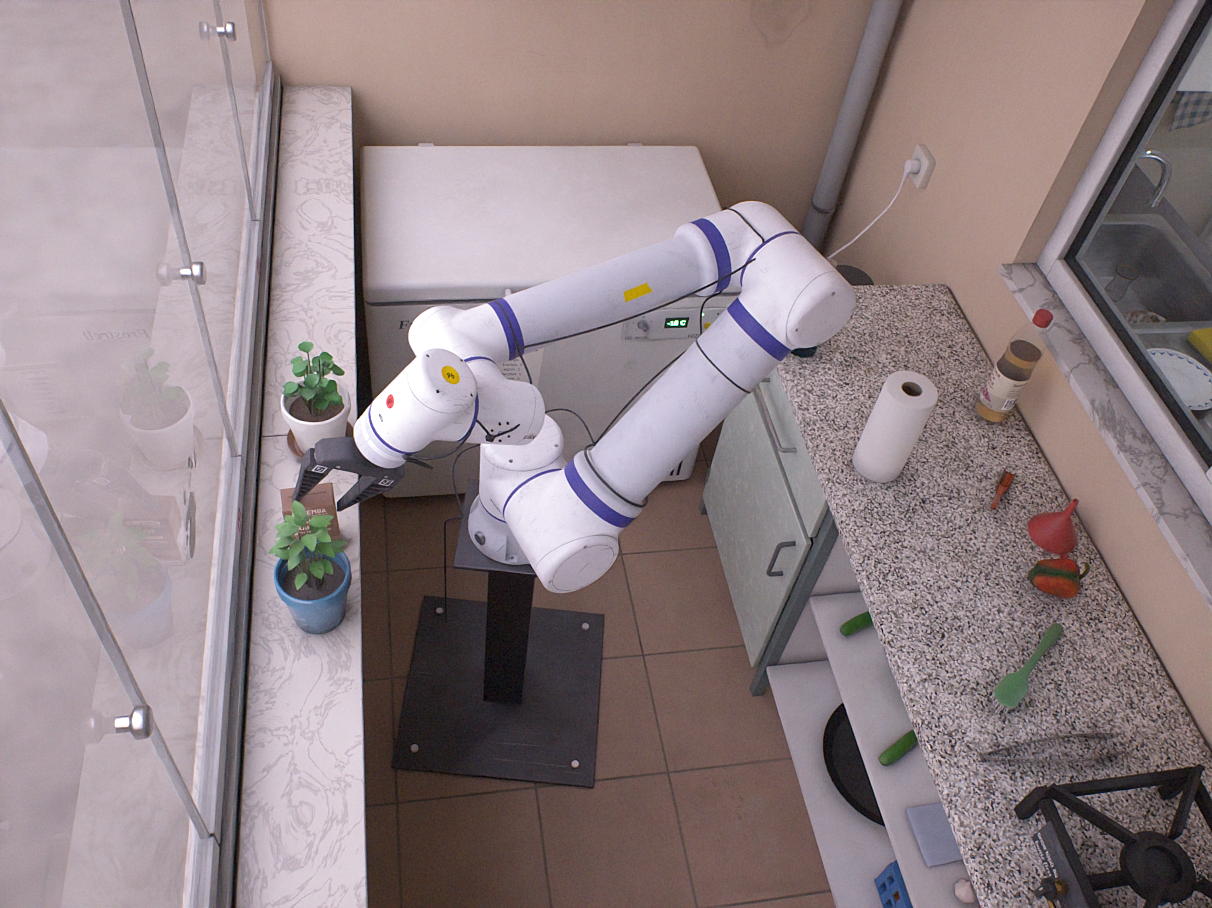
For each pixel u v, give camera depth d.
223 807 1.456
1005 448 2.245
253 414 1.902
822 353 2.384
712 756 2.633
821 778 2.444
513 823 2.468
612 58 2.773
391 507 3.039
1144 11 1.893
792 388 2.298
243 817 1.453
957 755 1.754
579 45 2.730
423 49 2.669
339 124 2.588
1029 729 1.801
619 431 1.817
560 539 1.829
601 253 2.555
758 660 2.670
